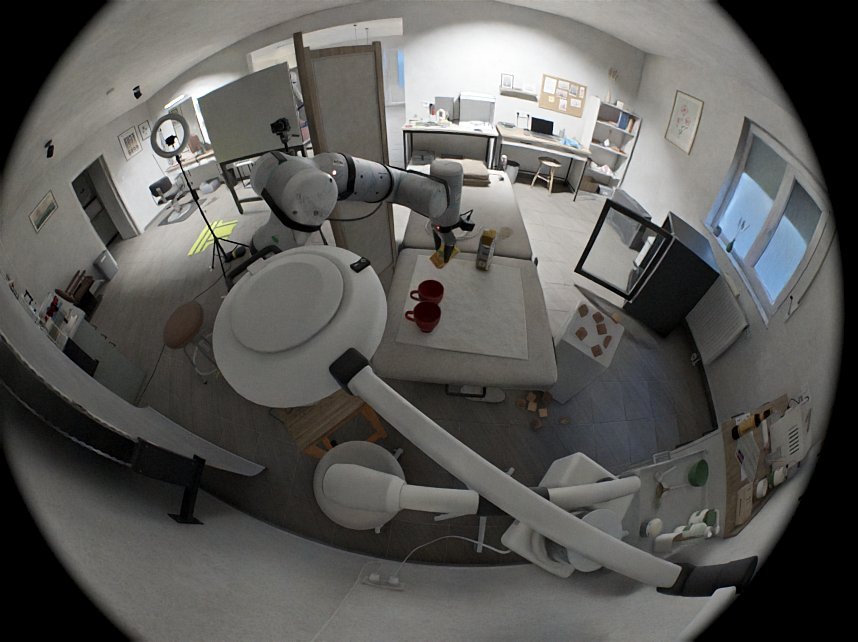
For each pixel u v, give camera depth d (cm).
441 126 262.7
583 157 252.6
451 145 325.1
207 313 200.0
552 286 208.0
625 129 227.0
